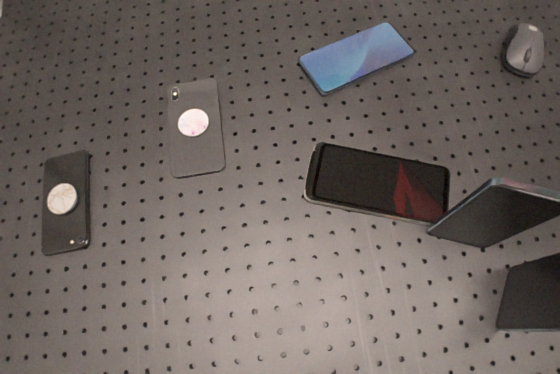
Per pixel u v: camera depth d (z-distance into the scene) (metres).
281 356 0.385
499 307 0.390
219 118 0.482
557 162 0.454
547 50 0.525
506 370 0.364
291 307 0.399
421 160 0.460
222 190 0.466
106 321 0.397
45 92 0.521
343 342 0.384
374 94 0.499
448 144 0.468
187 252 0.425
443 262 0.412
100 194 0.456
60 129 0.495
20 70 0.540
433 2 0.564
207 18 0.562
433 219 0.413
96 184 0.461
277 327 0.392
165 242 0.430
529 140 0.467
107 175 0.465
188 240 0.431
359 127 0.480
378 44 0.521
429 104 0.491
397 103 0.493
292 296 0.404
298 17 0.556
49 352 0.384
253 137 0.479
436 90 0.499
